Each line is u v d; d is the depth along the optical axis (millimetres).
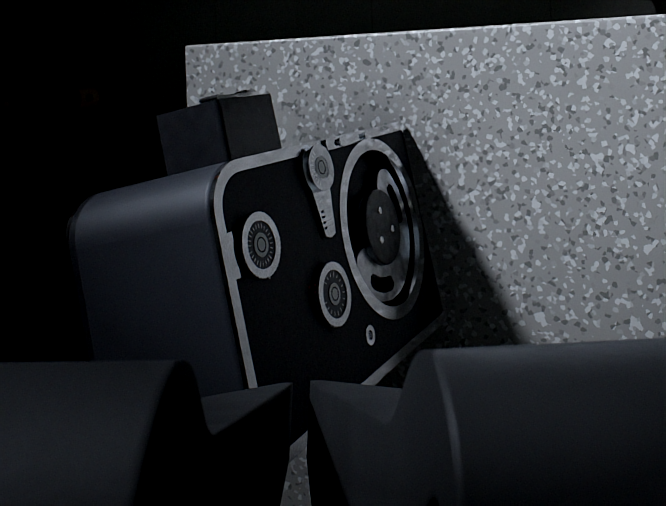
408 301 353
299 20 1443
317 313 288
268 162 284
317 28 1432
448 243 386
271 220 274
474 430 52
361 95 403
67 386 51
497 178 381
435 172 390
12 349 1086
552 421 54
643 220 360
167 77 1521
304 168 302
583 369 58
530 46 379
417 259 373
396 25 1388
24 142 1614
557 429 53
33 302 1122
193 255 253
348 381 296
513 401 54
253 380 248
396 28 1388
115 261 261
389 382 392
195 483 61
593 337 364
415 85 395
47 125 1417
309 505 402
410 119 395
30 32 1621
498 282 378
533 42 378
